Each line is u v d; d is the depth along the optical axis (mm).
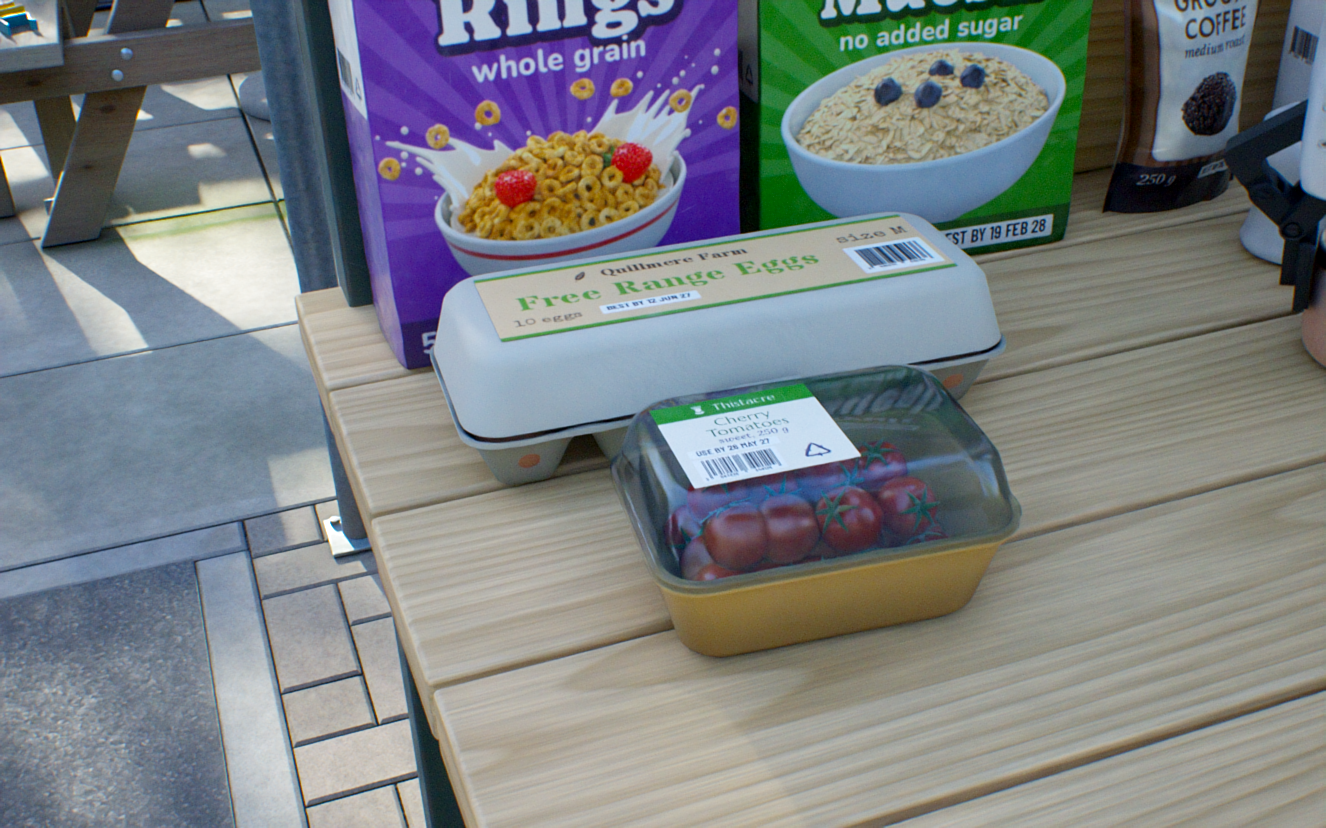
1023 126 813
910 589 544
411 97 683
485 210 723
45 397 2436
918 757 502
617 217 754
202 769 1674
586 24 699
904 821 478
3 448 2300
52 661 1847
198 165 3341
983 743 507
